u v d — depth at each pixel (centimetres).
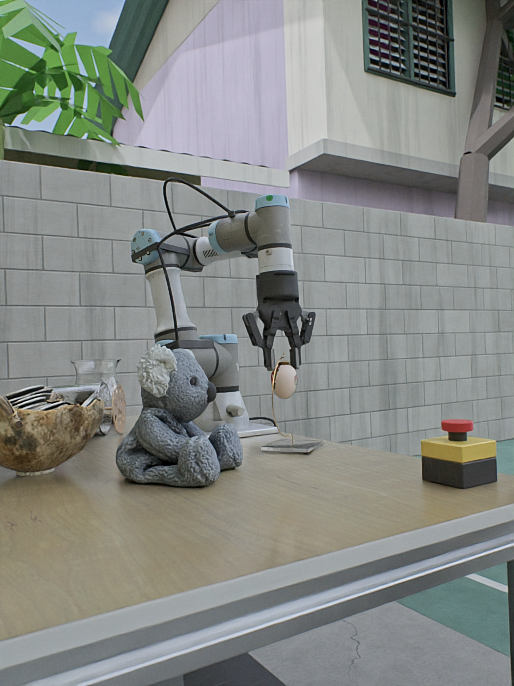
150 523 62.2
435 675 160.1
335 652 173.9
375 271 456.9
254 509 66.3
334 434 431.9
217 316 383.4
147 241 117.6
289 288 100.3
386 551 55.0
